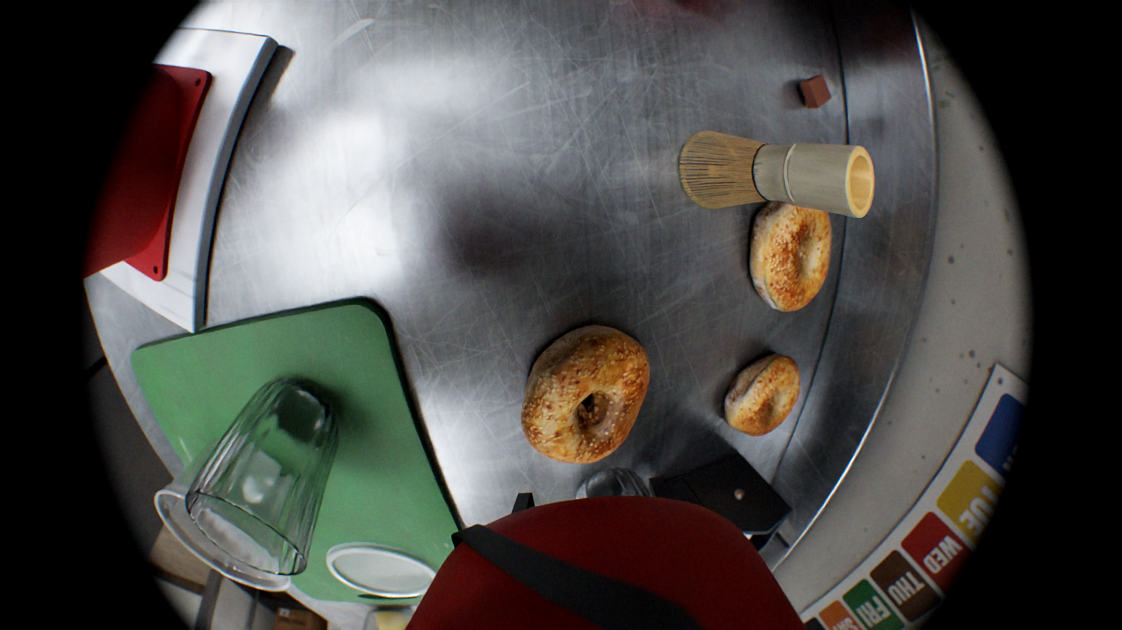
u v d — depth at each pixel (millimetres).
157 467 654
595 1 132
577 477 265
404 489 212
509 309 193
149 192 70
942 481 144
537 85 148
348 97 124
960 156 105
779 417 271
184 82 66
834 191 97
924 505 159
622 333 198
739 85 170
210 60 71
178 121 74
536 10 129
